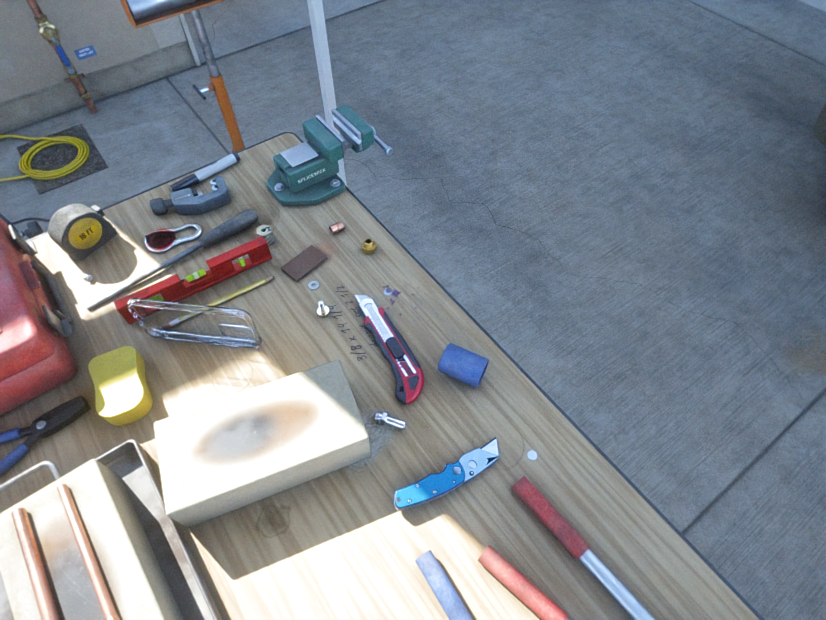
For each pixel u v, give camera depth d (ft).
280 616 1.840
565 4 9.199
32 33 6.615
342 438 1.983
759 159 6.889
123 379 2.250
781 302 5.589
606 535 1.993
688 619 1.838
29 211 6.325
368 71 8.018
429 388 2.338
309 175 2.937
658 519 2.026
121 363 2.294
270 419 2.024
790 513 4.371
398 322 2.536
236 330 2.508
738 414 4.868
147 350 2.445
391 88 7.769
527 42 8.494
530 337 5.336
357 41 8.500
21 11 6.406
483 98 7.634
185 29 7.620
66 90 7.284
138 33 7.327
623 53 8.317
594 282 5.735
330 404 2.062
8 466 2.110
